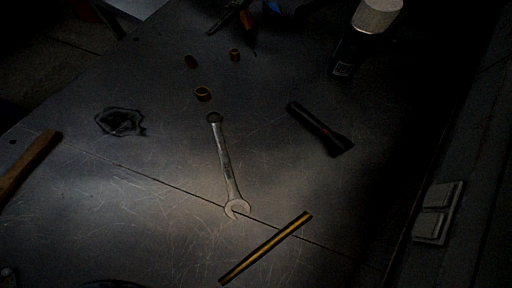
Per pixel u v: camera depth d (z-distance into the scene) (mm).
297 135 517
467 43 589
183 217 441
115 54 566
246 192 465
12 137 477
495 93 379
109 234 423
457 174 345
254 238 436
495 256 244
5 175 435
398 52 622
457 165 357
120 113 510
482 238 290
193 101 532
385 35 550
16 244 409
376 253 398
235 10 634
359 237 447
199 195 458
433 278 275
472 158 337
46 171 457
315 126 496
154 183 461
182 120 513
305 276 418
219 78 559
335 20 650
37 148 456
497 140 342
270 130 517
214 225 440
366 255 422
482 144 338
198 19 622
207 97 519
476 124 375
